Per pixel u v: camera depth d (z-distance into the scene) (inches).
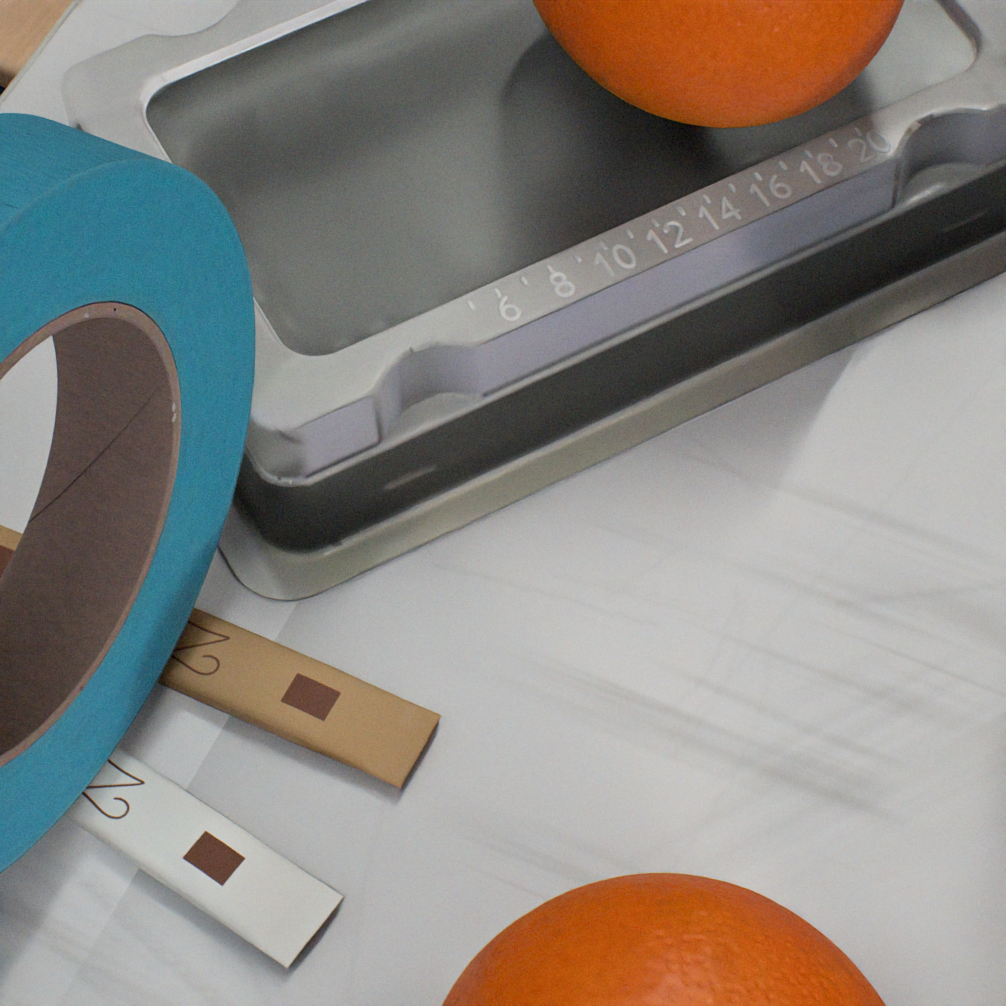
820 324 20.42
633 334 19.53
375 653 19.10
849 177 20.23
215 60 20.76
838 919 17.56
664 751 18.43
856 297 20.49
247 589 19.51
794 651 18.81
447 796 18.37
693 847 17.97
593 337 19.39
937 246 20.52
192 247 17.00
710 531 19.46
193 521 18.37
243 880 17.89
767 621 18.97
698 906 14.89
